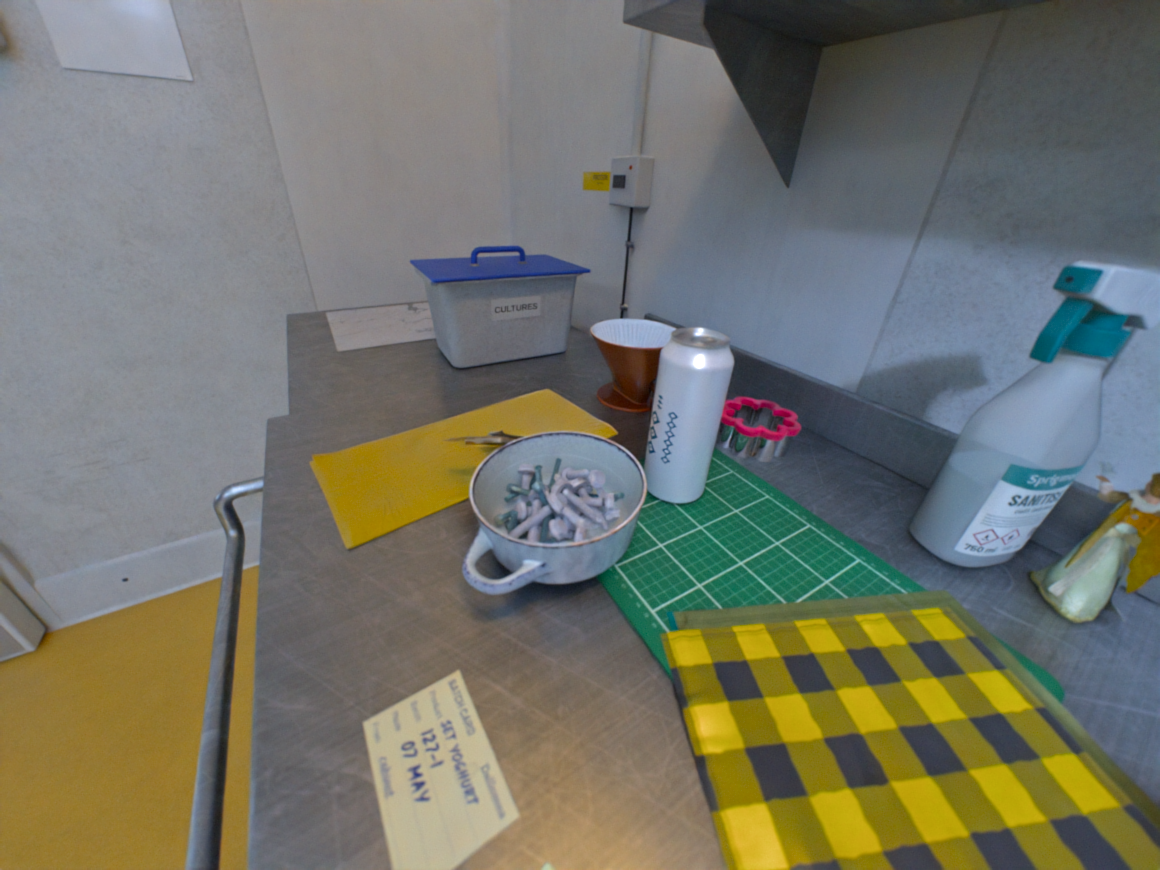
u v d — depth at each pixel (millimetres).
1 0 731
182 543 1282
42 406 994
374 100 1081
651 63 763
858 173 527
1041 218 403
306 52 976
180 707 1030
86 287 950
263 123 990
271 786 220
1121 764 242
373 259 1240
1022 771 234
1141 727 261
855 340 577
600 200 981
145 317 1027
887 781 228
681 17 455
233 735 984
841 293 578
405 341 922
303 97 1007
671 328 631
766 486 465
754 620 315
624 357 565
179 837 823
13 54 764
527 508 358
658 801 222
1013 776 231
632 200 830
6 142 803
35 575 1127
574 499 362
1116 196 361
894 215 506
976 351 469
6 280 880
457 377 769
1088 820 216
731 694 267
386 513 402
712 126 688
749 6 418
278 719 248
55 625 1182
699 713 257
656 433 406
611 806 220
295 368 774
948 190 458
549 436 418
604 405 626
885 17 423
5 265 870
